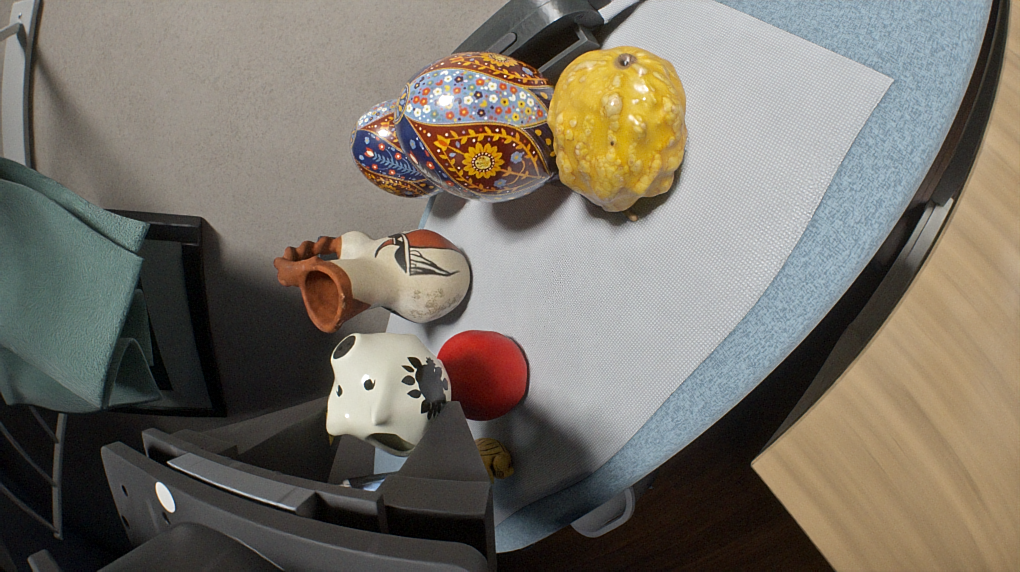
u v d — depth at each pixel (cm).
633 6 18.8
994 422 5.5
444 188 18.4
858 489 9.9
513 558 160.2
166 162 29.3
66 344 13.3
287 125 36.7
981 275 6.9
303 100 35.8
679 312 16.5
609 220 20.1
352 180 46.5
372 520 5.7
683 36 16.3
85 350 14.9
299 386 67.7
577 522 99.6
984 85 13.2
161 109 25.2
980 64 32.9
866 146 10.1
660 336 17.2
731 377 14.4
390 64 38.5
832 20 10.3
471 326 30.3
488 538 6.6
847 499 10.2
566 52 18.9
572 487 20.8
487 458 24.3
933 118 7.6
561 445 21.6
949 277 8.1
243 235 42.1
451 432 11.4
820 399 12.2
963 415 6.8
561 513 21.4
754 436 85.4
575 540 130.5
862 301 67.0
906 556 6.9
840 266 11.2
